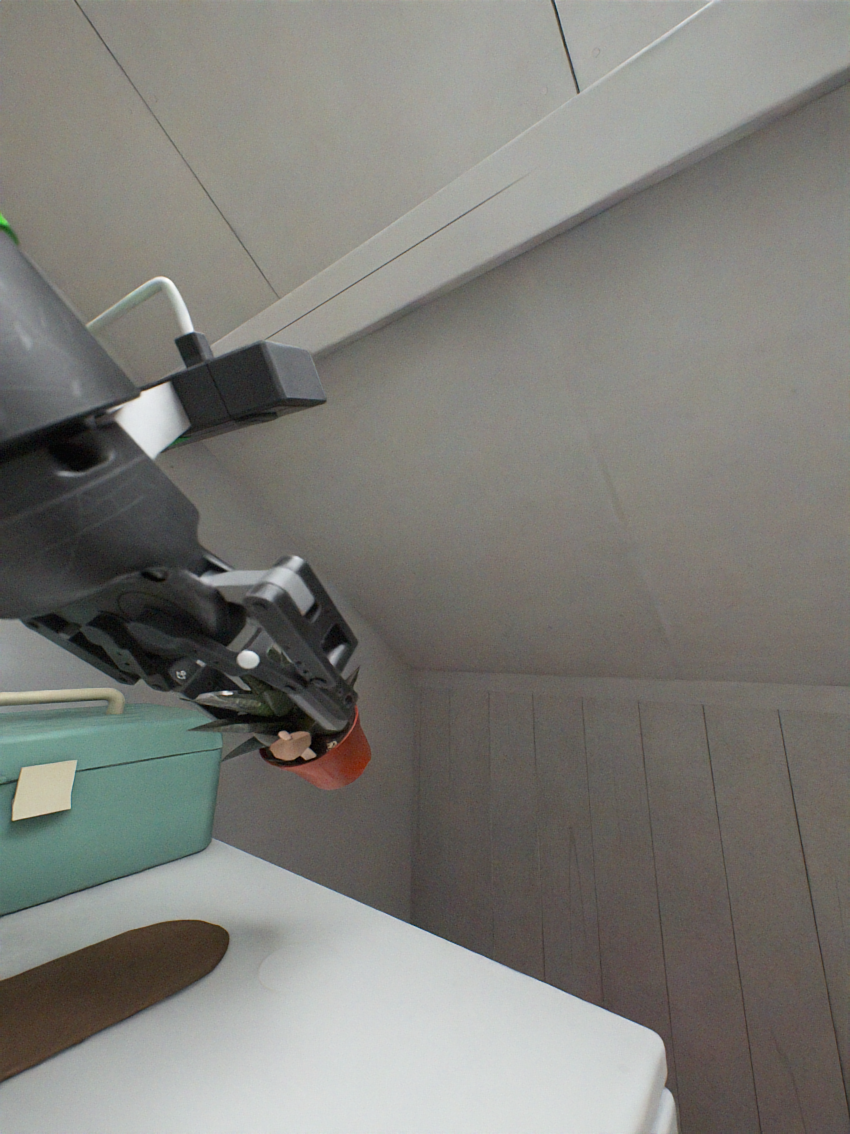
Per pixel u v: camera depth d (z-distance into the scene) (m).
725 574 0.570
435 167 0.378
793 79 0.225
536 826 0.841
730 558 0.551
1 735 0.329
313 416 0.616
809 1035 0.590
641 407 0.459
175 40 0.376
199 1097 0.185
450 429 0.556
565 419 0.497
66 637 0.197
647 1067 0.201
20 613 0.133
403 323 0.482
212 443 0.729
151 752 0.388
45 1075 0.194
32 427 0.107
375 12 0.326
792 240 0.336
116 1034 0.215
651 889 0.721
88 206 0.509
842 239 0.327
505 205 0.300
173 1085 0.190
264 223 0.457
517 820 0.863
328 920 0.308
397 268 0.351
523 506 0.604
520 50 0.315
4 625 0.515
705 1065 0.640
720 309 0.380
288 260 0.475
